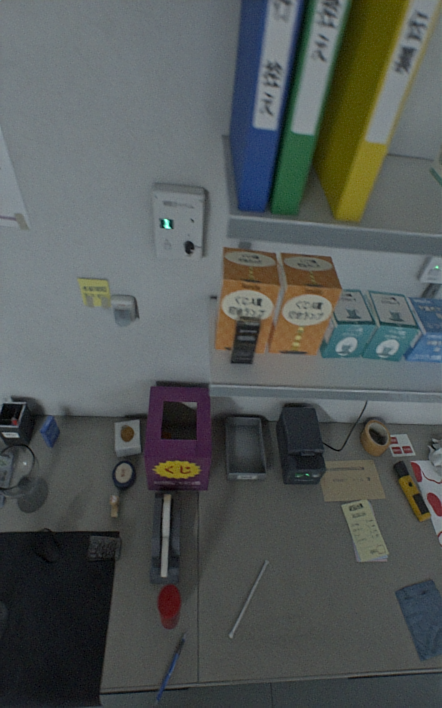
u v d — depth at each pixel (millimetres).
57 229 725
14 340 935
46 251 758
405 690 1502
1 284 811
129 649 848
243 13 463
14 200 678
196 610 909
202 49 535
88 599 895
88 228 726
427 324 750
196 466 971
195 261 793
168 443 947
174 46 531
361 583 992
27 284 814
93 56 535
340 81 474
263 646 882
